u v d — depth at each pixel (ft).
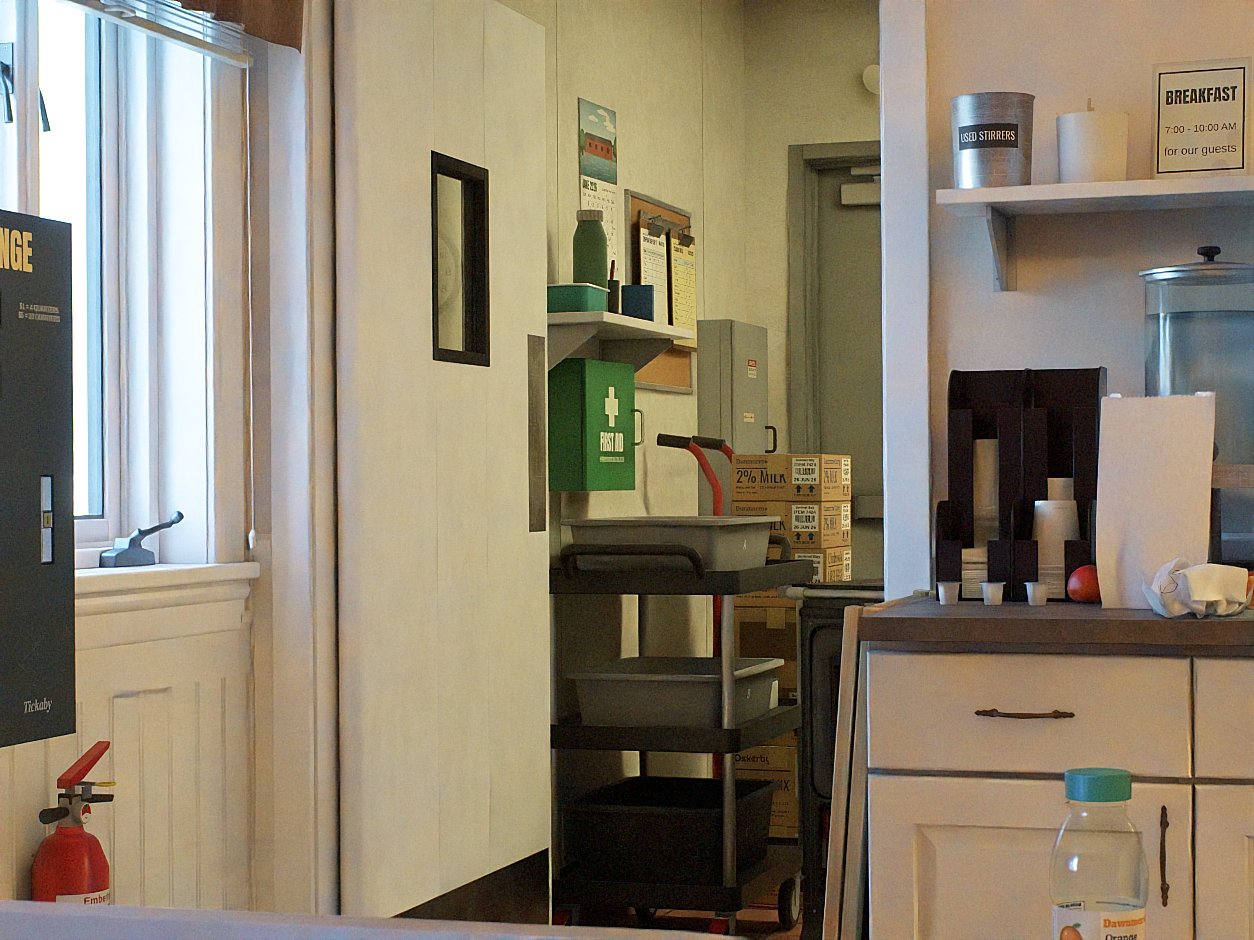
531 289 15.626
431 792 13.920
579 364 17.300
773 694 18.582
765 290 23.052
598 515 18.732
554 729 16.913
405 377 13.605
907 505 11.776
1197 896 9.254
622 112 19.415
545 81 17.637
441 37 14.171
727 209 22.491
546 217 17.632
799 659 18.694
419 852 13.740
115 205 12.522
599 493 18.761
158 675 11.948
